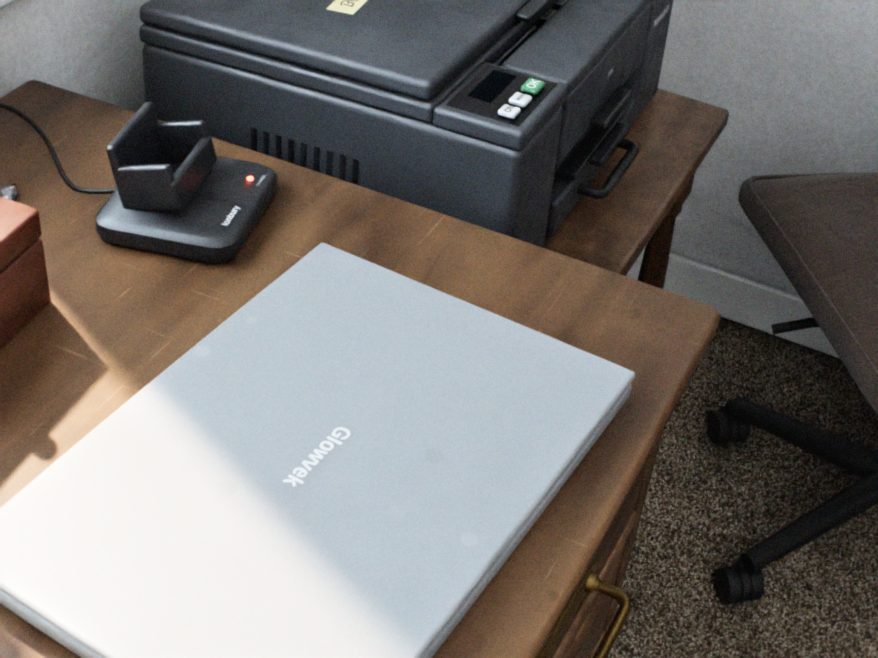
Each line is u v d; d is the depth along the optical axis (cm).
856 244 142.8
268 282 82.0
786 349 202.9
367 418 69.3
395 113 97.0
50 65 106.6
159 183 82.0
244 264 83.3
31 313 76.6
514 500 65.3
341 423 68.9
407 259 85.2
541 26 108.1
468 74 99.8
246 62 99.7
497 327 76.5
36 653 57.6
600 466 71.1
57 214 86.3
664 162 123.8
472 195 97.6
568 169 110.1
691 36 184.3
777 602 160.8
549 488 66.4
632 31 113.8
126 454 65.5
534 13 106.6
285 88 99.7
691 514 172.9
